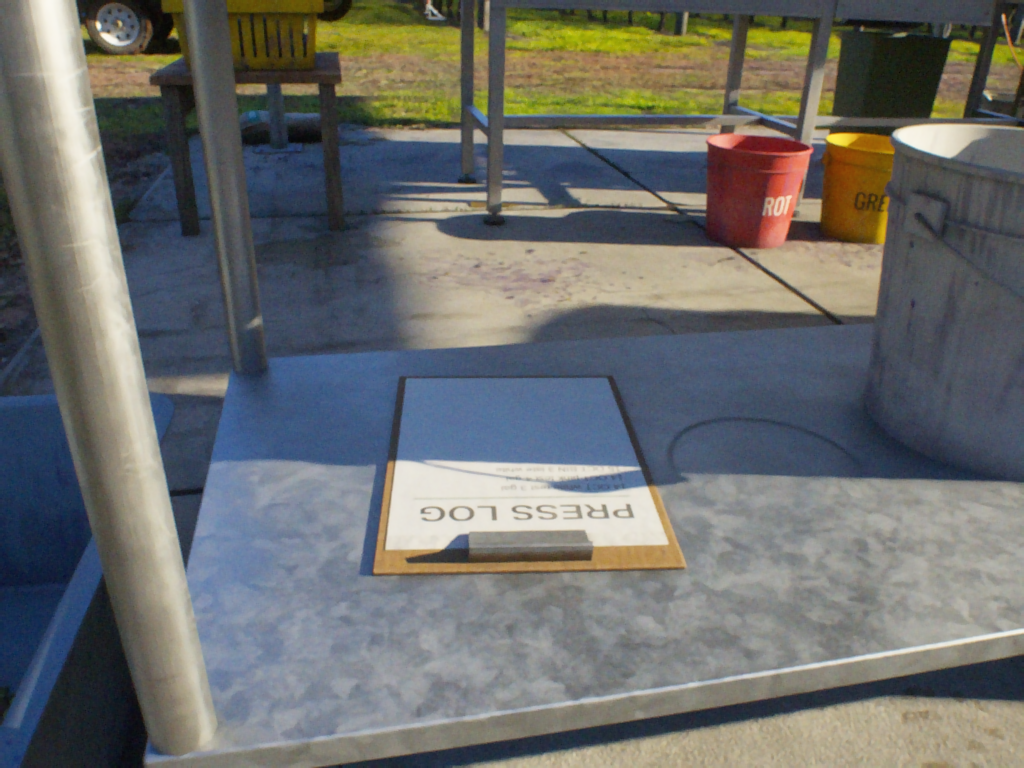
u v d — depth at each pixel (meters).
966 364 0.693
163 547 0.390
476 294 1.880
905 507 0.679
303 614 0.548
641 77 6.094
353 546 0.614
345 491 0.679
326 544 0.616
